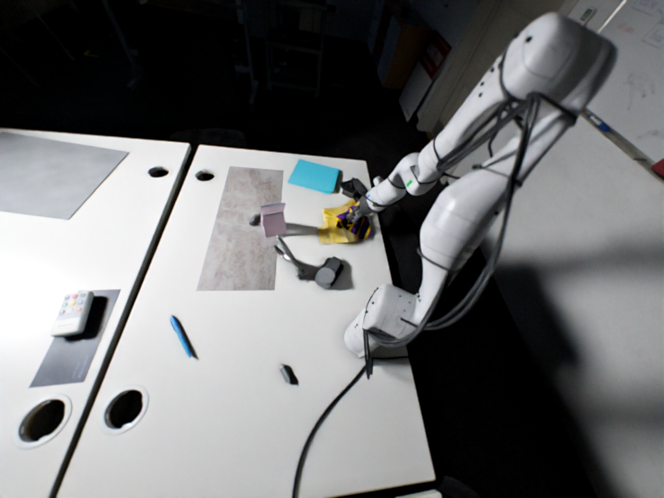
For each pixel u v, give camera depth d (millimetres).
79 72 2409
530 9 1708
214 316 670
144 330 622
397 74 3036
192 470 496
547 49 246
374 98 3200
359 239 910
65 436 487
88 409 527
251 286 735
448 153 415
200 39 1182
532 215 1479
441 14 2552
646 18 1005
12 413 493
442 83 2476
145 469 486
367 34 4147
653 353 962
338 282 794
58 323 568
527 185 1518
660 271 952
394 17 2825
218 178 964
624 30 1072
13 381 520
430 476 555
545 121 297
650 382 967
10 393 509
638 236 1017
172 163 957
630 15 1054
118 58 2681
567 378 1257
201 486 485
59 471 461
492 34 2038
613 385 1077
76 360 558
